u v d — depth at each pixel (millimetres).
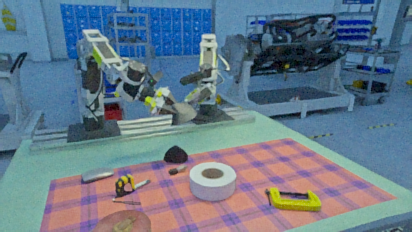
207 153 1219
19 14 9116
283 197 922
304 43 4006
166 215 833
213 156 1192
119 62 1125
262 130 1484
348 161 1165
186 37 10706
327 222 814
